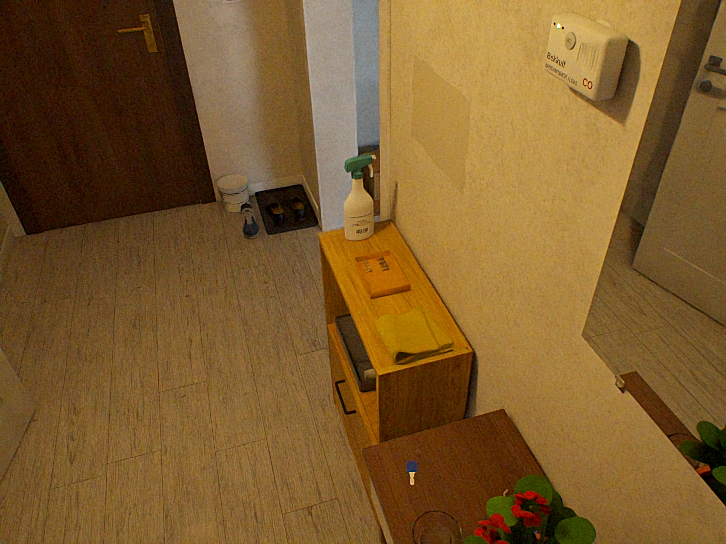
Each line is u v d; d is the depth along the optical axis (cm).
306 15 250.3
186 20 285.7
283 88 320.9
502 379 128.3
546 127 91.5
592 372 93.1
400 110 157.2
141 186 329.1
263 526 189.7
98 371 244.9
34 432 221.2
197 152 327.3
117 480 204.3
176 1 279.3
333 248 171.6
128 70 290.5
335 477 203.0
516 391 122.5
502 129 105.2
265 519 191.6
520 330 114.8
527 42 91.7
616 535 96.0
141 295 283.0
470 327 140.4
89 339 260.1
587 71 72.7
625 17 70.2
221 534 188.0
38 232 327.8
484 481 113.4
